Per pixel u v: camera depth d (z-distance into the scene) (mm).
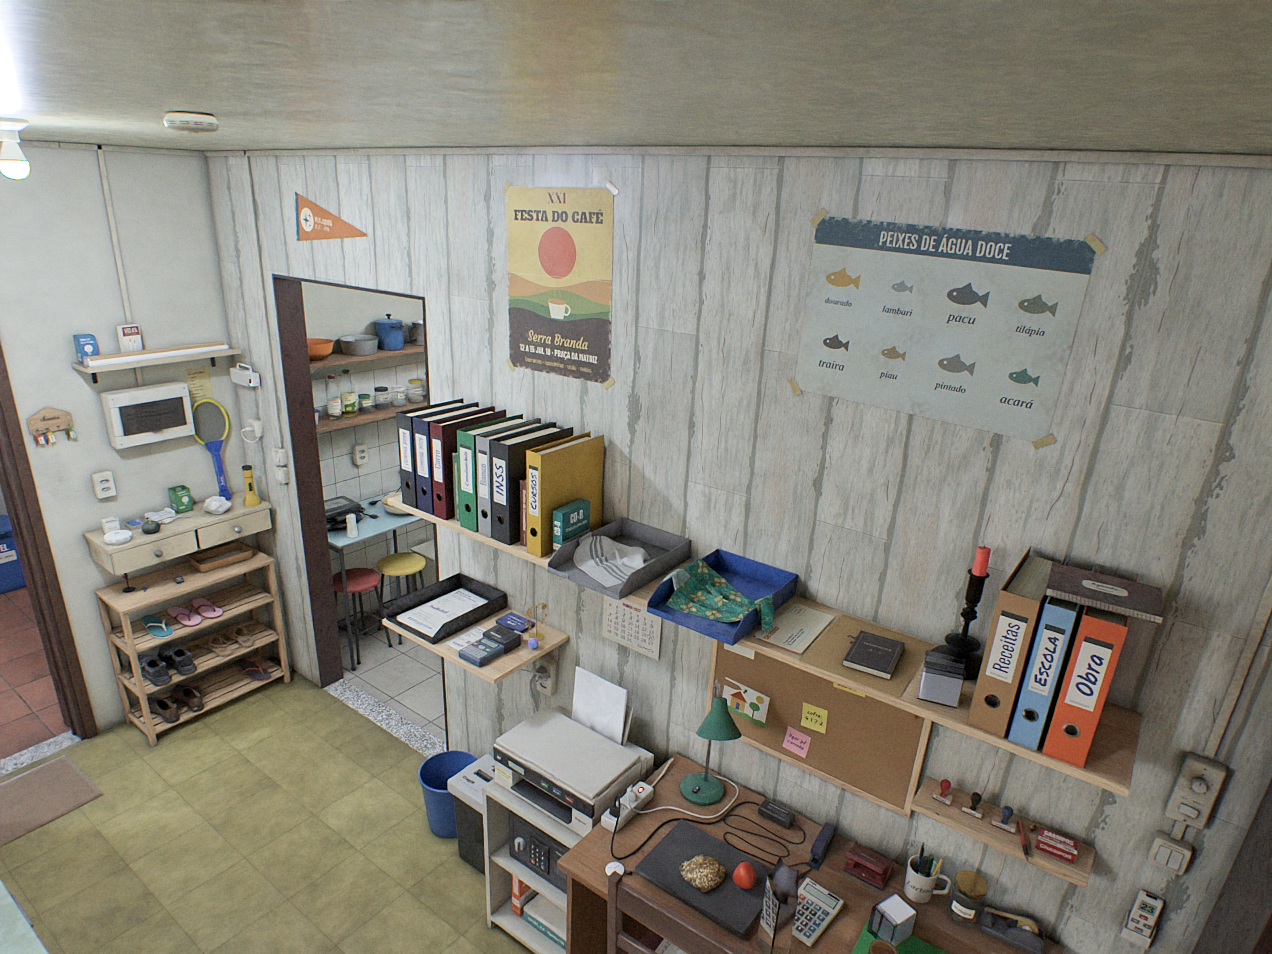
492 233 2430
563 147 2167
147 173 3161
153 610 3635
